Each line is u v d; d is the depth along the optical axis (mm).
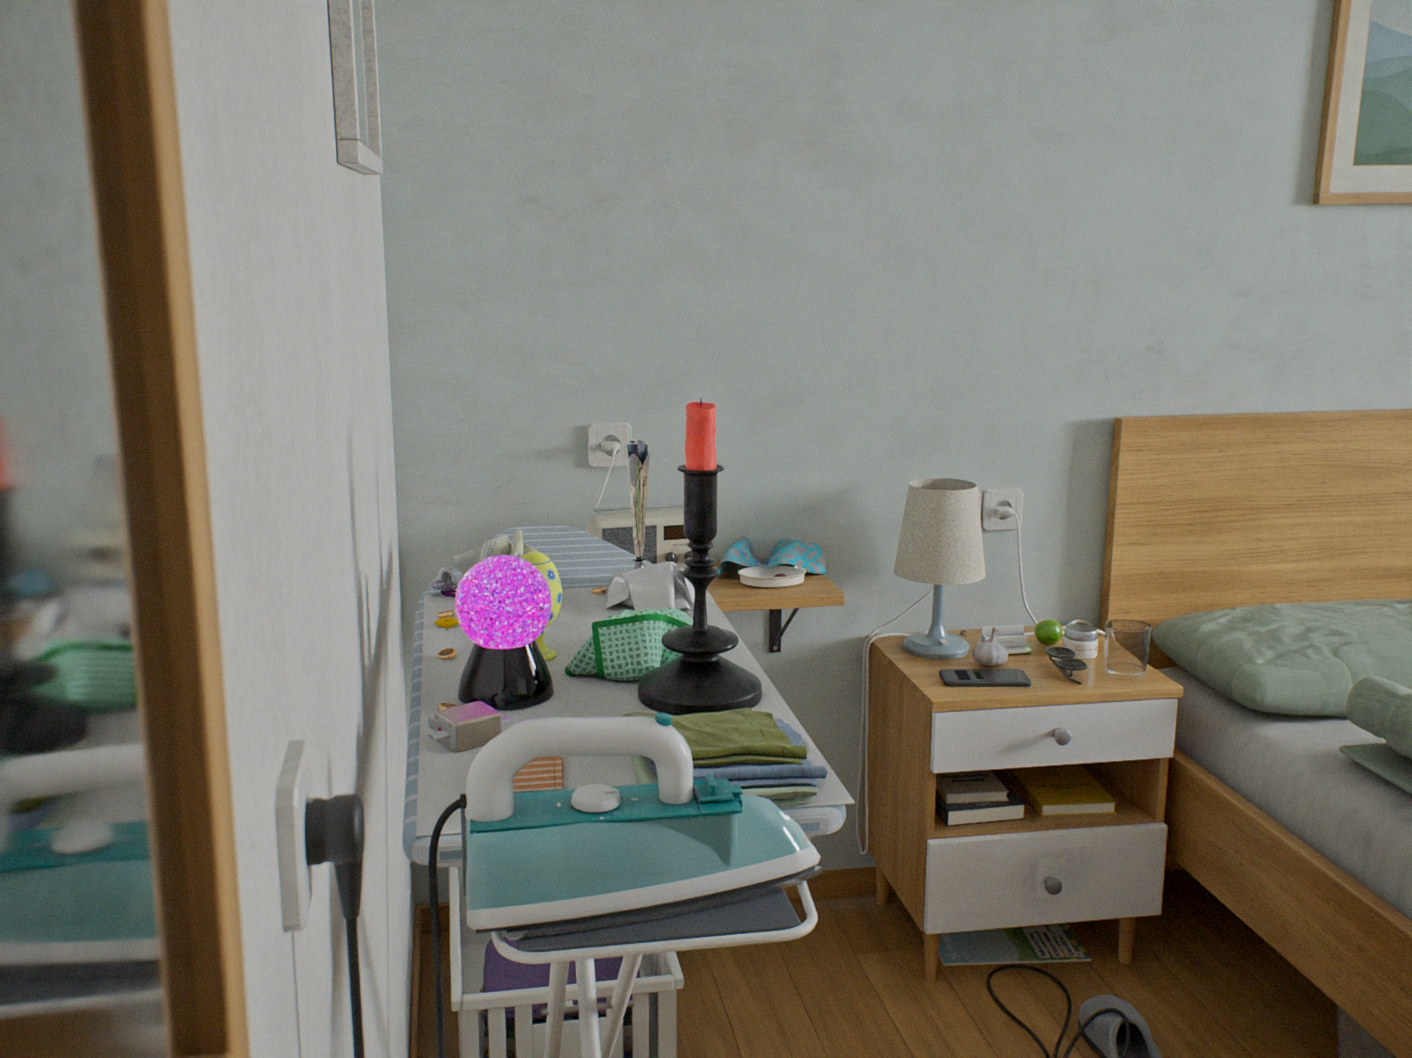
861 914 2820
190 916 426
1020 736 2443
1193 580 2833
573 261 2517
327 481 1108
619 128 2480
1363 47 2685
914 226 2615
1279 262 2761
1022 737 2445
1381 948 2030
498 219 2478
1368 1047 2399
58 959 288
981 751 2436
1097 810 2578
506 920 1021
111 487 346
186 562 402
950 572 2560
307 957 849
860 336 2643
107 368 347
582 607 1803
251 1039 620
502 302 2511
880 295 2632
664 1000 2229
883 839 2720
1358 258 2789
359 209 1733
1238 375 2800
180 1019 408
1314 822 2261
